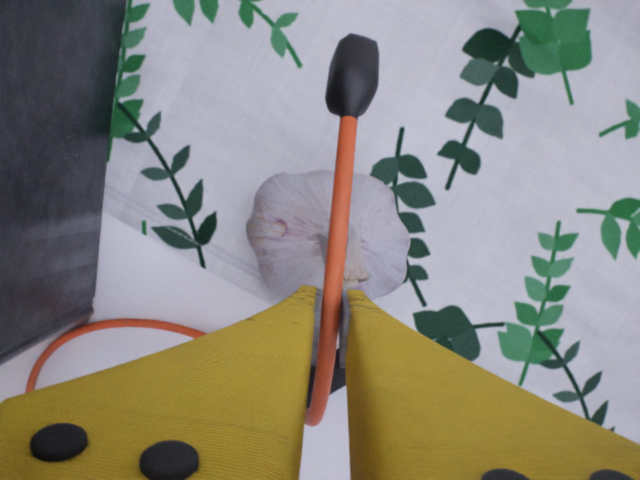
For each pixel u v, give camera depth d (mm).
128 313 207
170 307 205
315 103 188
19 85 132
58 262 172
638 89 177
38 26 135
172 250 201
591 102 180
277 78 188
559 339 194
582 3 174
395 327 74
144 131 195
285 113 190
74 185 175
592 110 180
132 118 195
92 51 170
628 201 184
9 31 122
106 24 175
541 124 182
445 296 195
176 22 188
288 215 154
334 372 190
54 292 172
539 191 186
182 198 198
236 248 199
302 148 191
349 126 98
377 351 62
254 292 201
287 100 189
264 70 188
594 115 180
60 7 144
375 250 153
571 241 188
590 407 196
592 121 181
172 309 206
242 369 51
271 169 193
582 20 175
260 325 69
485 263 192
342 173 95
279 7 184
